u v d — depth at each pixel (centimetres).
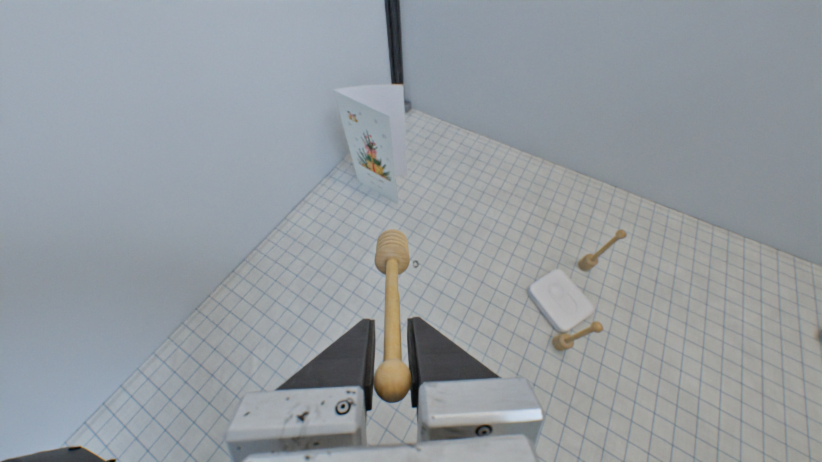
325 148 54.6
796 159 39.4
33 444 33.2
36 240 26.0
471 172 58.7
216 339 42.4
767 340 42.0
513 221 52.7
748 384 39.2
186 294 42.2
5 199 23.4
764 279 46.8
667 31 36.7
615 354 41.2
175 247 37.6
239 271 47.9
